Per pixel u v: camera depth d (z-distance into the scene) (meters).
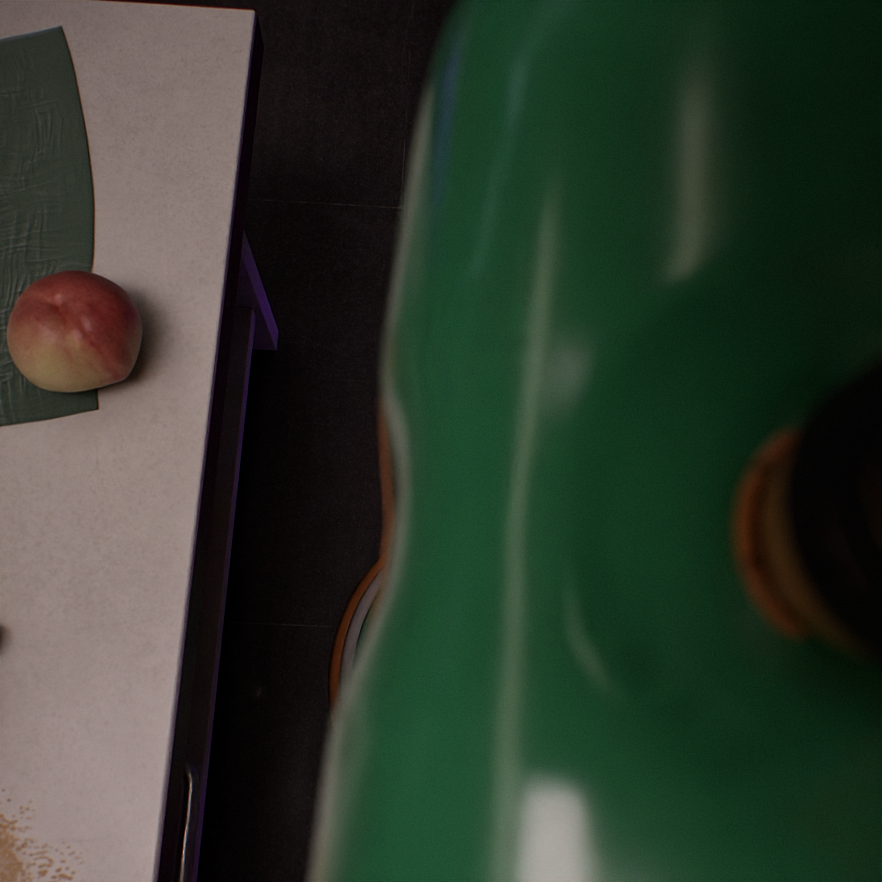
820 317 0.143
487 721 0.128
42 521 0.597
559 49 0.159
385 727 0.138
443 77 0.180
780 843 0.118
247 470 1.185
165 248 0.655
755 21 0.154
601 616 0.133
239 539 1.160
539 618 0.133
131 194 0.665
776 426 0.142
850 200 0.145
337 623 1.137
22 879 0.538
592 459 0.141
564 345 0.143
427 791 0.129
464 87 0.170
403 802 0.131
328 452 1.197
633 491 0.141
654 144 0.148
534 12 0.164
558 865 0.120
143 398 0.623
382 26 1.383
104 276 0.647
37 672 0.571
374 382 1.226
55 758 0.558
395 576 0.157
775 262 0.142
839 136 0.148
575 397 0.142
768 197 0.144
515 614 0.135
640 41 0.155
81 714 0.566
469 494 0.145
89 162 0.669
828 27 0.154
